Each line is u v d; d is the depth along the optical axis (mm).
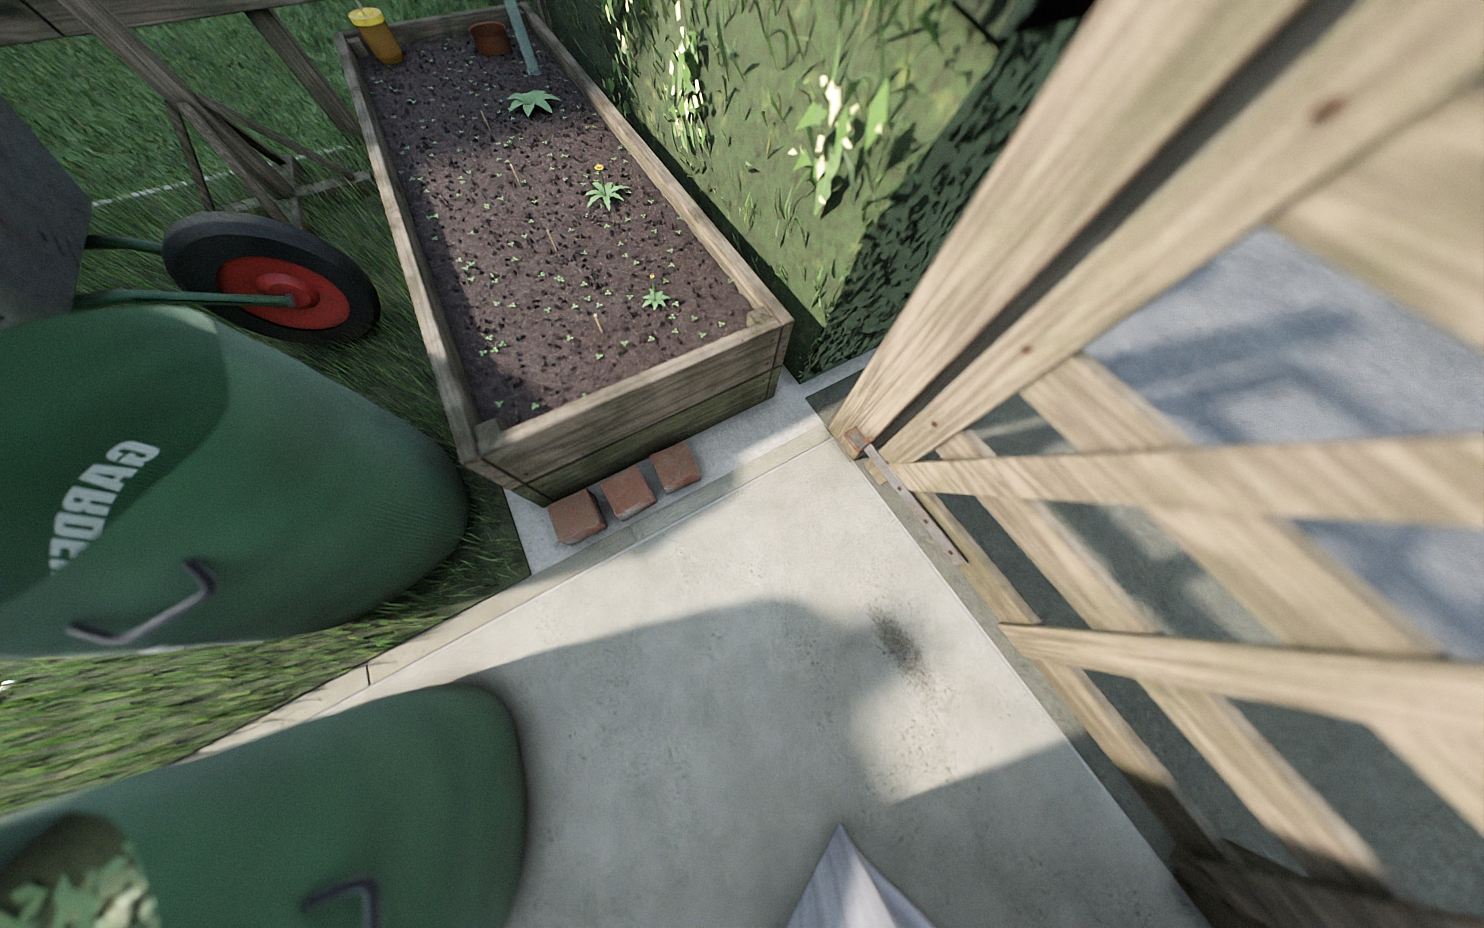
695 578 802
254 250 782
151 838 273
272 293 860
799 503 879
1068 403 411
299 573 529
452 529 756
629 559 815
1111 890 611
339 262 878
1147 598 807
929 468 650
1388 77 193
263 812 322
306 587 551
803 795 652
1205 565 368
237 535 441
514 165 994
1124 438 379
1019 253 397
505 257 841
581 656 734
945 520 693
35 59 1692
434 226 884
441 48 1274
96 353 521
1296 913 438
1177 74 261
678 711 700
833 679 728
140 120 1530
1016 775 672
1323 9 229
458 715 558
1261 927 488
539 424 615
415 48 1268
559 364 721
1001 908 599
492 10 1313
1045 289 461
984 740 693
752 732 689
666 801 644
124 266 1096
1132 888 612
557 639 746
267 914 289
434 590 775
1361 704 309
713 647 747
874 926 458
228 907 274
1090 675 742
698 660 736
